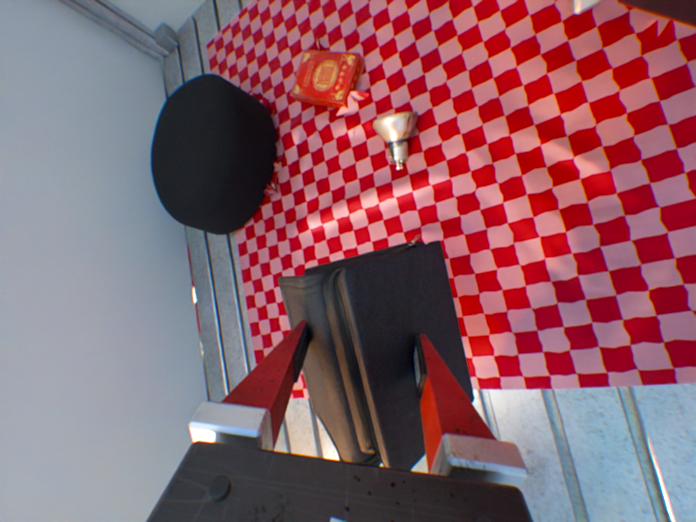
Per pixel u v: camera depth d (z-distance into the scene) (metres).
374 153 0.362
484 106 0.302
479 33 0.305
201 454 0.096
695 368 0.229
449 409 0.126
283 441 0.431
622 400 0.259
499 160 0.295
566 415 0.268
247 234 0.468
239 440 0.108
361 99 0.367
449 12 0.320
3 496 0.305
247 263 0.468
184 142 0.390
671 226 0.236
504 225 0.293
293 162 0.424
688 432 0.231
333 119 0.385
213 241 0.510
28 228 0.368
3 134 0.368
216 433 0.107
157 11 0.525
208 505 0.084
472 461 0.102
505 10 0.294
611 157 0.254
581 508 0.272
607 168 0.255
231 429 0.107
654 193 0.240
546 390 0.286
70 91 0.442
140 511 0.398
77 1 0.467
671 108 0.236
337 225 0.387
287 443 0.433
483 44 0.303
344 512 0.084
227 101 0.369
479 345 0.303
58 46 0.442
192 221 0.418
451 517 0.085
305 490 0.089
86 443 0.368
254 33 0.463
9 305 0.339
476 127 0.306
